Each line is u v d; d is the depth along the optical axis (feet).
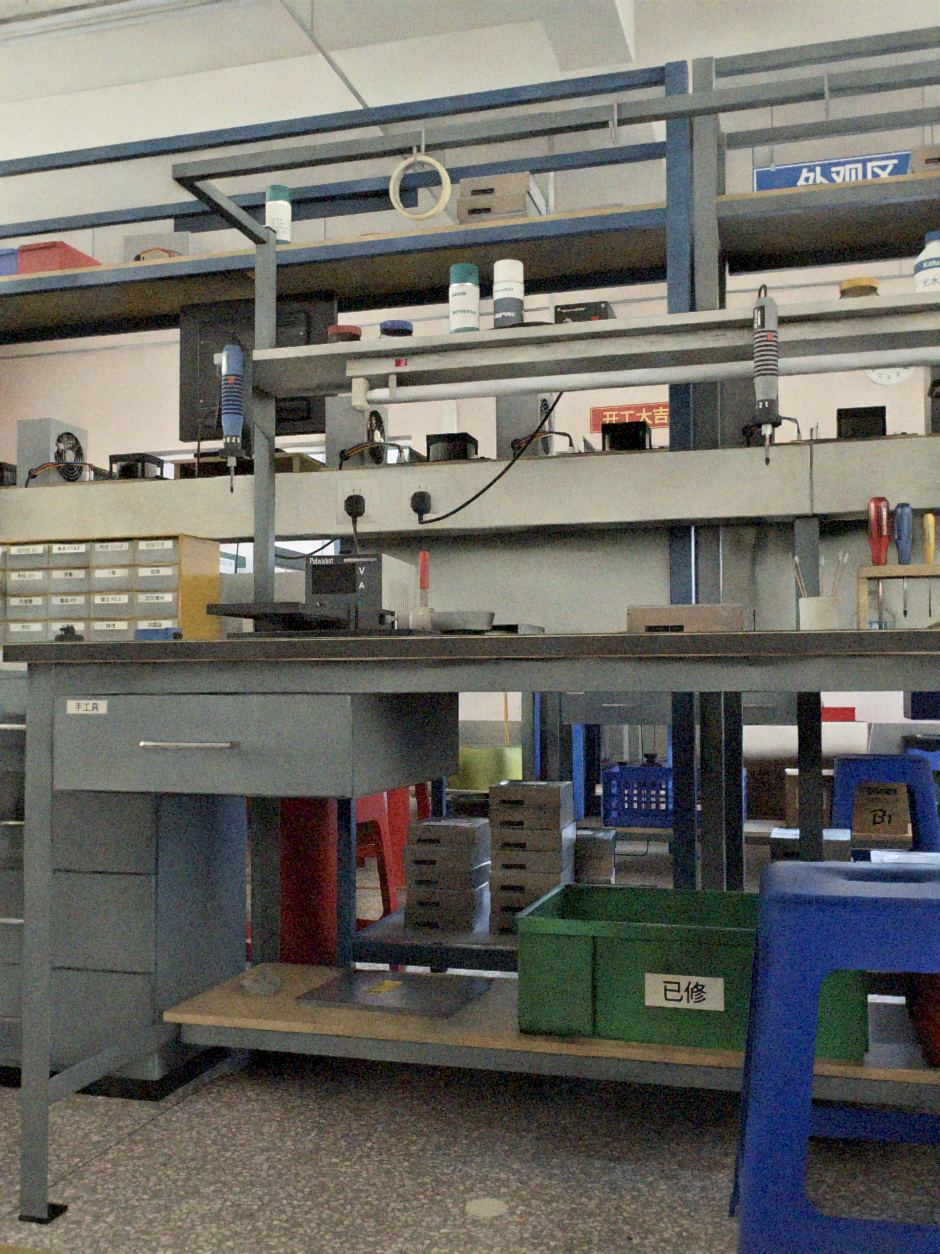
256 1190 5.415
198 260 8.195
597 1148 5.896
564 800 7.893
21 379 27.802
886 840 13.465
